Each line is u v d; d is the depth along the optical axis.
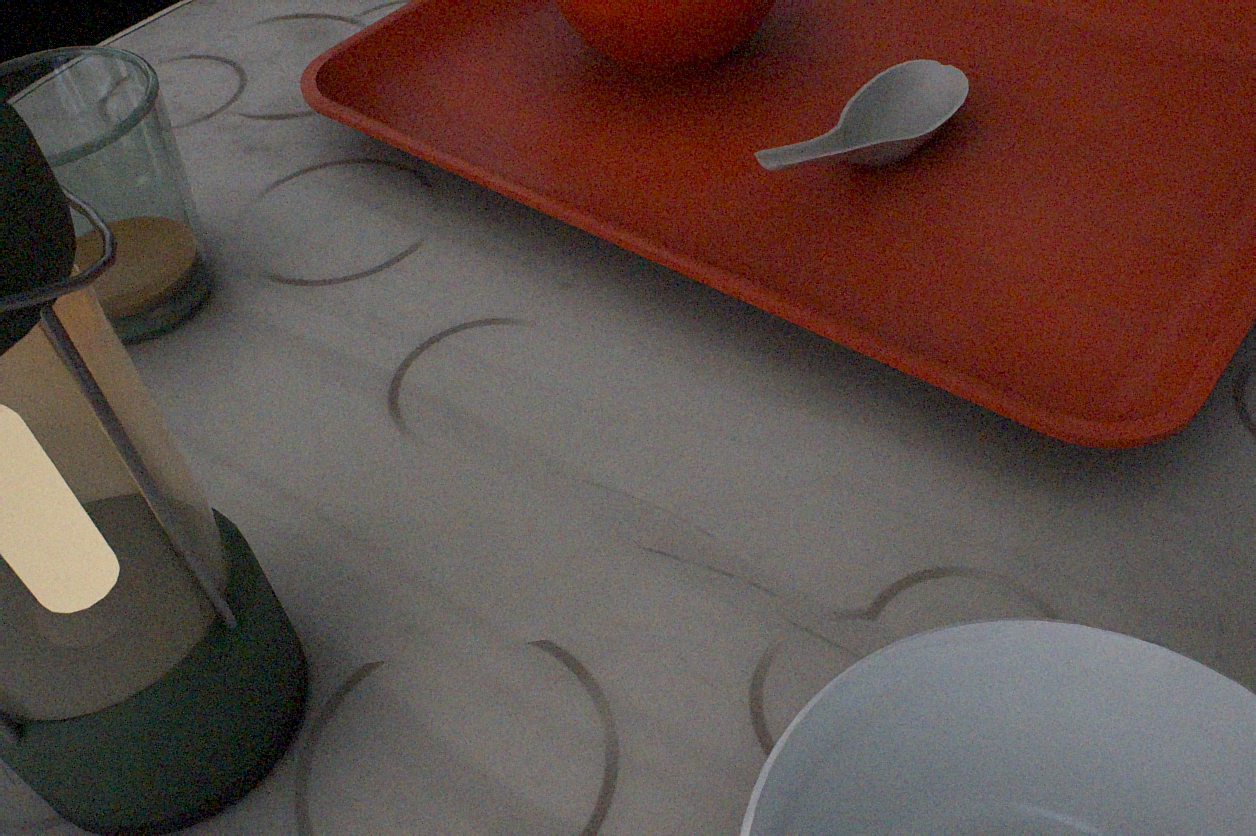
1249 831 0.241
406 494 0.367
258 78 0.554
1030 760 0.265
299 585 0.345
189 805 0.285
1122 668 0.249
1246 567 0.328
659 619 0.329
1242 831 0.242
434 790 0.297
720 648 0.321
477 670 0.321
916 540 0.342
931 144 0.474
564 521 0.355
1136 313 0.397
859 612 0.326
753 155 0.477
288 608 0.340
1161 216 0.432
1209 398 0.373
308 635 0.333
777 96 0.506
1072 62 0.510
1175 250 0.418
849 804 0.255
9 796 0.304
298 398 0.401
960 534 0.342
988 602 0.325
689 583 0.337
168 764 0.270
